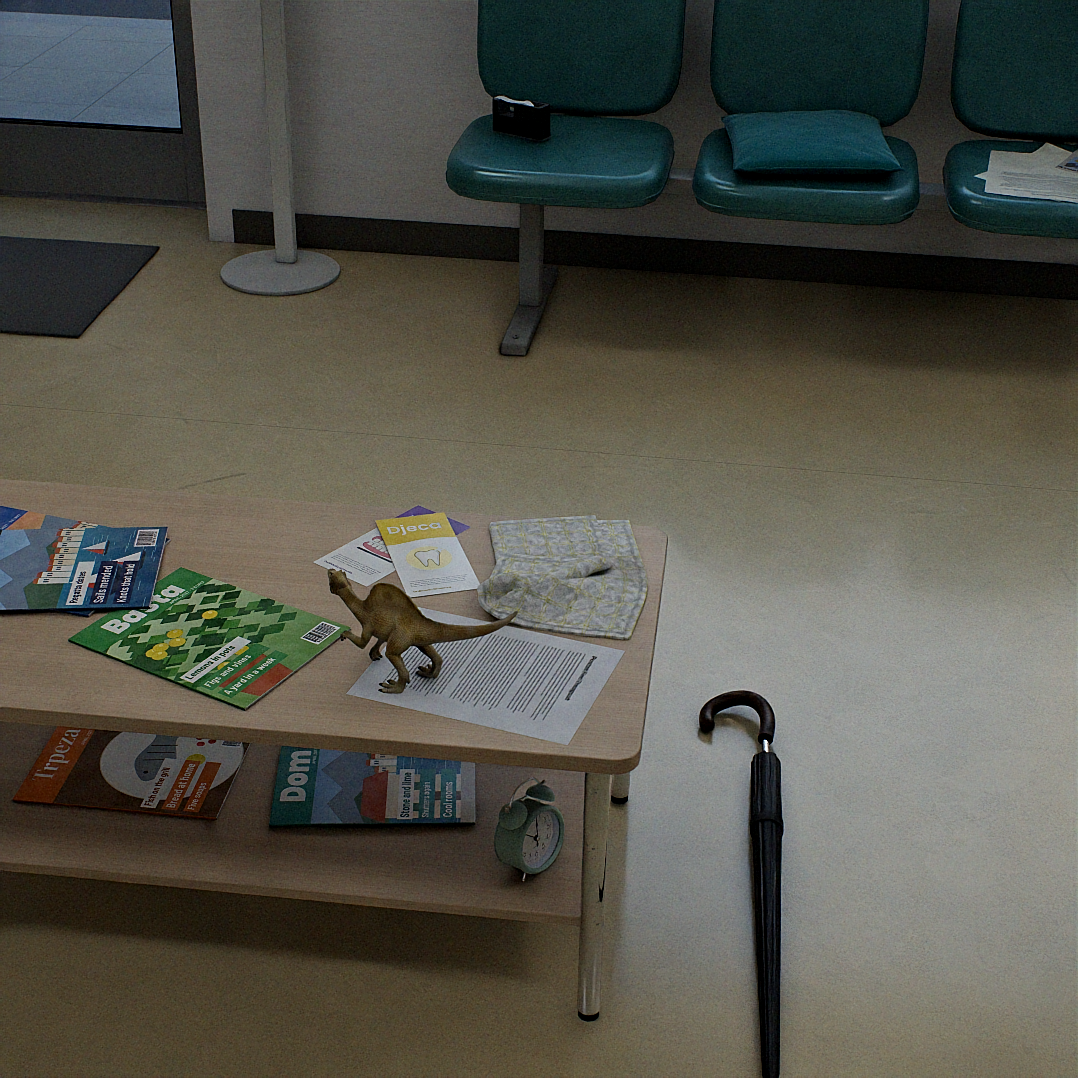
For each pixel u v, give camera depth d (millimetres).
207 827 2356
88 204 4962
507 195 3900
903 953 2397
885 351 4149
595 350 4132
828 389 3962
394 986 2331
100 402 3855
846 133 3910
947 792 2704
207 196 4668
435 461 3633
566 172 3889
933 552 3337
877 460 3663
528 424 3788
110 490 2574
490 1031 2263
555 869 2292
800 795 2693
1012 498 3527
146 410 3823
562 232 4561
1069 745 2813
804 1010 2303
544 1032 2263
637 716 2104
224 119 4558
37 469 3580
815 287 4492
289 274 4490
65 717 2100
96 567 2370
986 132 4113
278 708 2108
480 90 4420
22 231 4768
